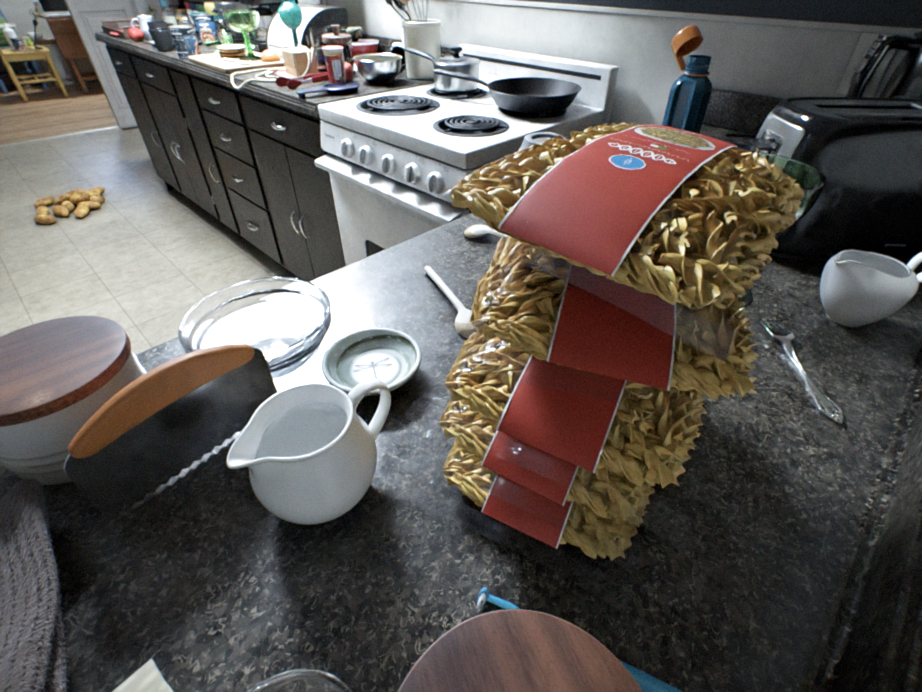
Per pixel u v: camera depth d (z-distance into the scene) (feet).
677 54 3.083
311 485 0.997
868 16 3.133
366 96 4.757
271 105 5.288
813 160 1.918
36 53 16.410
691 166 0.786
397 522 1.153
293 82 4.958
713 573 1.063
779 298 1.945
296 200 5.891
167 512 1.168
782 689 0.894
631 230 0.652
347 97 4.729
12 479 1.237
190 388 1.161
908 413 1.440
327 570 1.060
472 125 3.833
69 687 0.886
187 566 1.064
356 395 1.111
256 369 1.326
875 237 2.052
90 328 1.299
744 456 1.317
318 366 1.593
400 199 3.932
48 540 0.981
